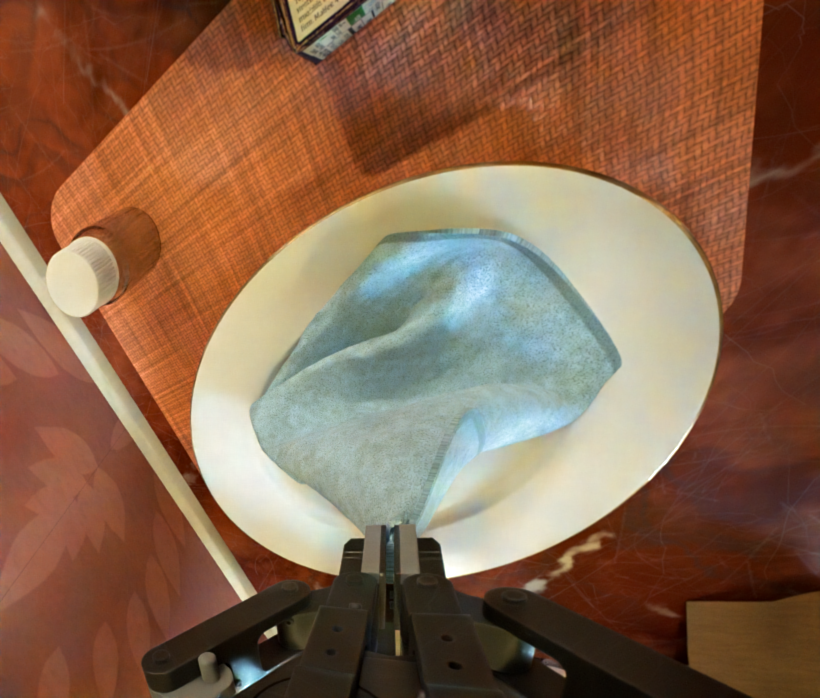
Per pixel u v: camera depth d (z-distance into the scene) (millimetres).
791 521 259
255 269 265
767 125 173
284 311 259
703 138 179
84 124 249
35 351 317
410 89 197
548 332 226
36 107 251
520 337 233
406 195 205
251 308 262
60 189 273
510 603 110
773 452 241
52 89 243
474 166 191
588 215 190
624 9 166
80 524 319
